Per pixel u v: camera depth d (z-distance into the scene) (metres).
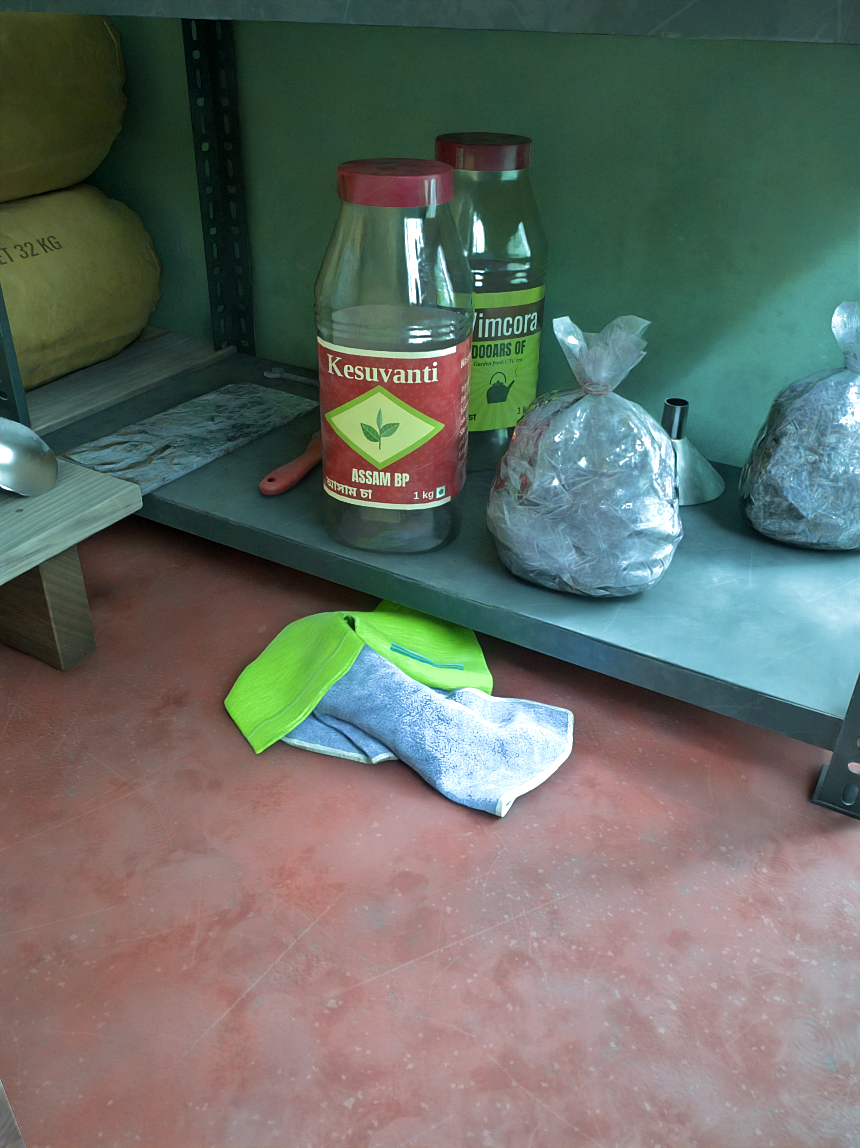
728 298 0.962
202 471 0.989
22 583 0.794
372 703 0.724
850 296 0.905
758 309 0.952
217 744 0.750
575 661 0.767
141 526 1.050
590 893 0.632
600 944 0.599
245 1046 0.537
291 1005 0.559
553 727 0.758
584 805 0.701
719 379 1.004
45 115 1.035
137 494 0.828
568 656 0.768
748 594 0.804
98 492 0.813
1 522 0.765
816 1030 0.551
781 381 0.973
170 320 1.371
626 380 1.058
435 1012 0.557
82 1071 0.523
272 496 0.943
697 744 0.760
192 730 0.764
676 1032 0.549
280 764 0.732
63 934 0.598
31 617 0.811
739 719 0.712
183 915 0.612
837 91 0.836
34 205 1.092
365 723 0.727
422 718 0.712
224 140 1.170
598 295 1.030
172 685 0.813
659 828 0.683
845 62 0.823
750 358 0.978
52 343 1.094
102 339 1.176
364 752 0.739
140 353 1.272
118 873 0.640
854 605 0.792
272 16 0.647
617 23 0.541
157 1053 0.533
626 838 0.674
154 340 1.319
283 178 1.166
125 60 1.205
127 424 1.091
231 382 1.213
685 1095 0.517
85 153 1.121
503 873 0.645
